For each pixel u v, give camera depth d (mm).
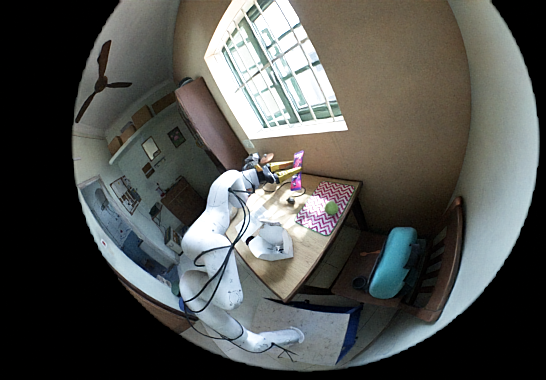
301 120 930
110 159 846
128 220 704
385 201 693
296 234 571
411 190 542
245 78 1072
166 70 1678
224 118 1229
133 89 1133
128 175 1305
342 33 348
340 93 489
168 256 1074
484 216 100
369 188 706
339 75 448
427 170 439
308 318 273
